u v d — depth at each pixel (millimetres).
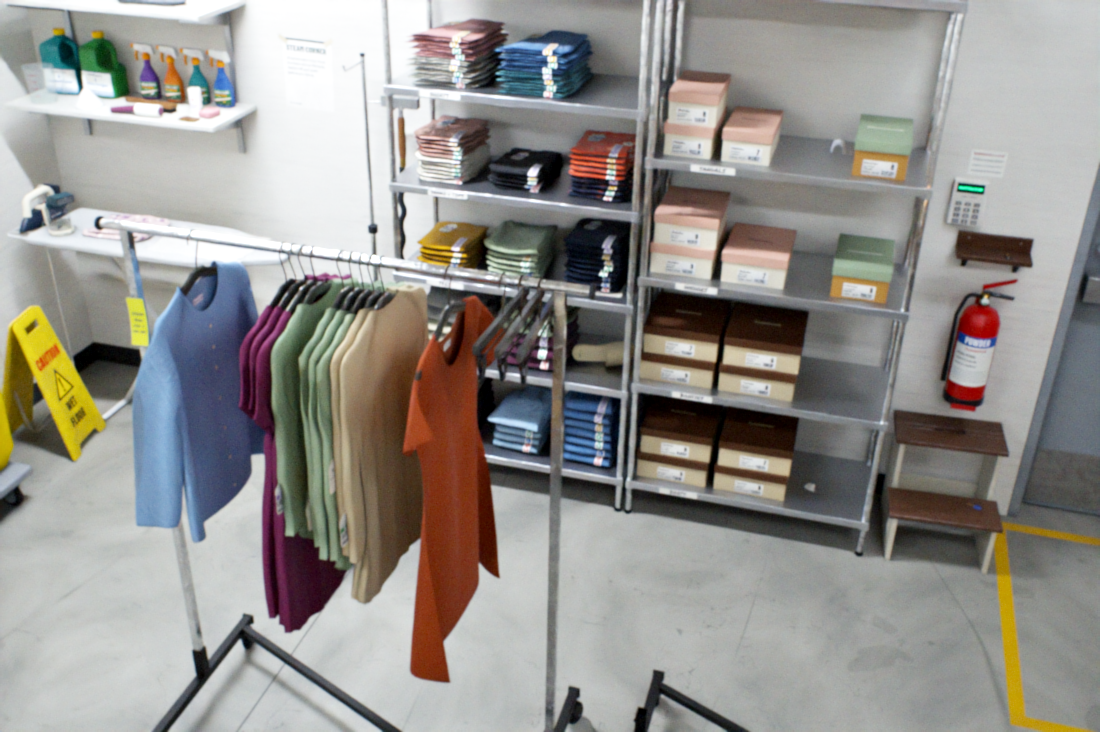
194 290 2840
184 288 2774
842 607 4081
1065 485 4580
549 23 4184
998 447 4227
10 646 3812
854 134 4063
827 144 4019
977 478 4559
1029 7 3717
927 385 4433
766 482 4358
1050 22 3720
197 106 4499
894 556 4349
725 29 4018
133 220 4790
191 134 4836
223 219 4993
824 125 4078
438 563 2873
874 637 3945
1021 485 4515
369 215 4777
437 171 4161
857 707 3652
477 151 4220
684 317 4262
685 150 3848
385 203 4729
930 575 4252
